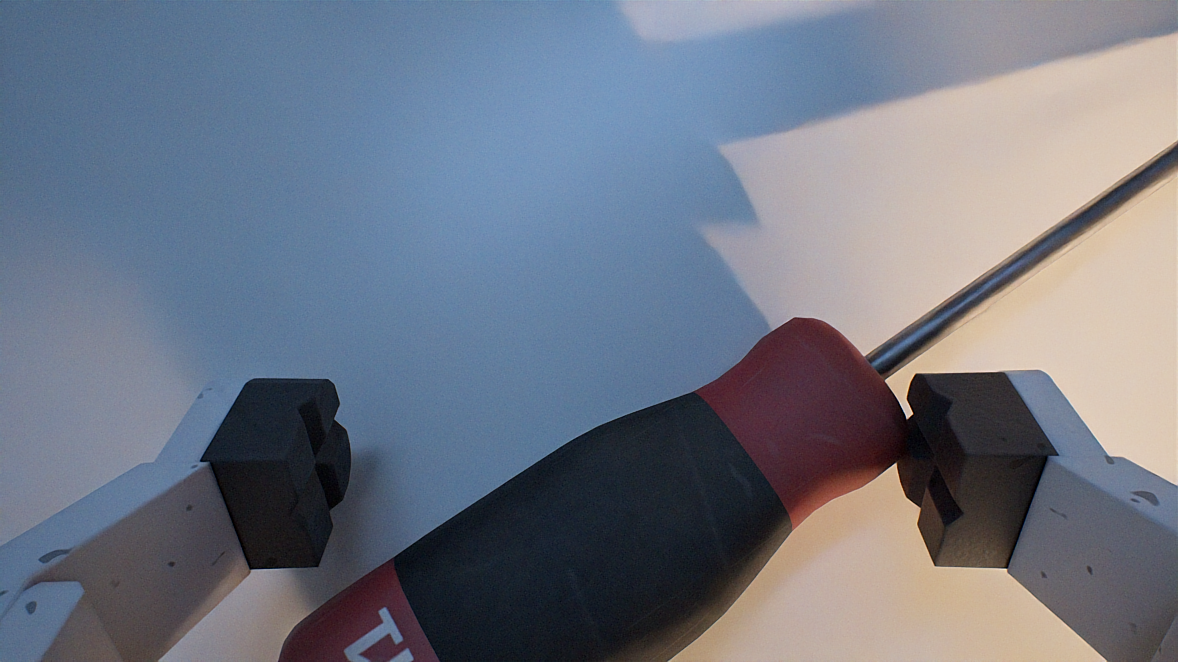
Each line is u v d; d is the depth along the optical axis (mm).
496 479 124
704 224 129
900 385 123
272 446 94
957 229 127
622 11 136
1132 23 131
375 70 136
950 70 131
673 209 129
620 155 131
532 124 133
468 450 125
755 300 126
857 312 125
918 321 113
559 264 129
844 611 118
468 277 129
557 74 134
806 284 126
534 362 126
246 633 122
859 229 127
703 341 126
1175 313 123
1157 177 117
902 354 111
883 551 119
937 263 126
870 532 120
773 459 99
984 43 132
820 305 126
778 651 118
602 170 131
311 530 100
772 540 98
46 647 71
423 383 127
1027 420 93
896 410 101
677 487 96
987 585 118
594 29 135
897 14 133
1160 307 123
